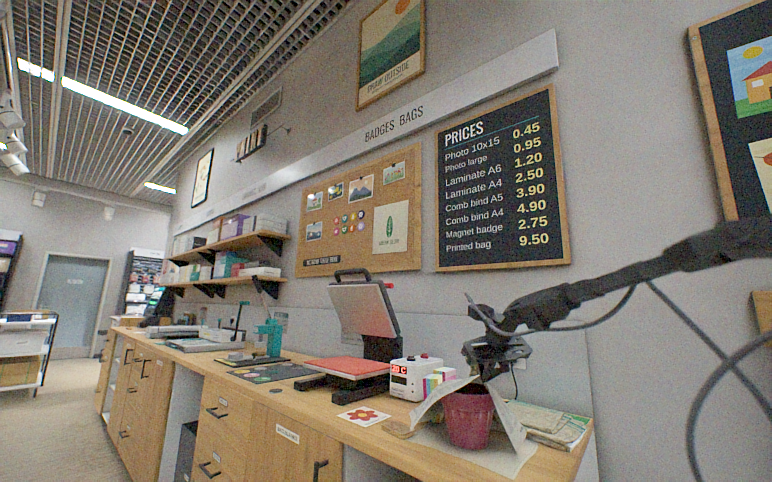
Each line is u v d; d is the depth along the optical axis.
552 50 1.181
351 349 1.658
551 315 0.476
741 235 0.314
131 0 2.300
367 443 0.711
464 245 1.302
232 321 2.649
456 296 1.311
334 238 1.911
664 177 0.919
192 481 1.289
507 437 0.758
